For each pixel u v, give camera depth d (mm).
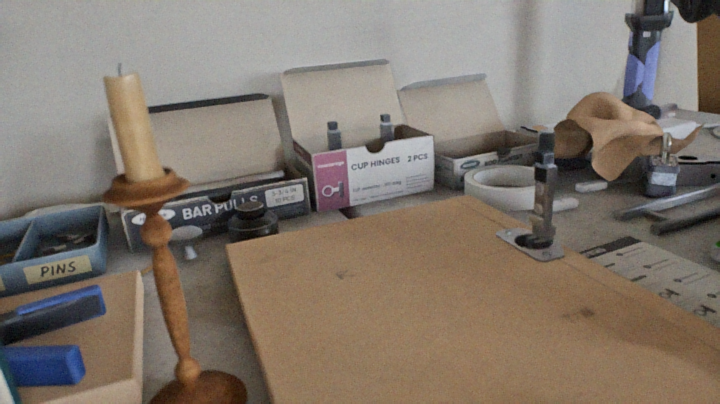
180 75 667
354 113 647
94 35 616
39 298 384
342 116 642
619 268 406
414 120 677
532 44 868
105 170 667
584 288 349
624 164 570
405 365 285
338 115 640
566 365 276
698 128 607
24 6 580
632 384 259
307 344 309
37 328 332
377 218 491
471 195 561
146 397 301
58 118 628
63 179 651
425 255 411
